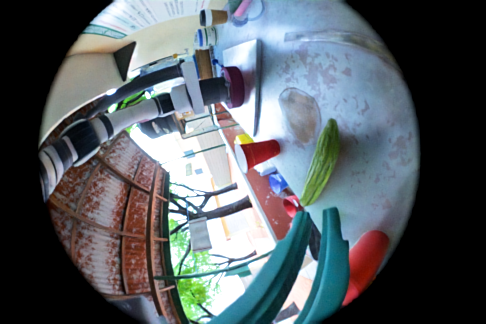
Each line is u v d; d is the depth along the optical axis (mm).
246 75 271
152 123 1811
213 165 7966
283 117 214
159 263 1094
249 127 384
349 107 80
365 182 75
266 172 1628
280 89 190
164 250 1341
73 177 479
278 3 71
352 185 95
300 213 65
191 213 3874
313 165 134
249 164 238
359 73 50
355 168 90
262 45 173
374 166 62
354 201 91
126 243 832
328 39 59
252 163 242
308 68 112
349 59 52
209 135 6079
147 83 267
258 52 187
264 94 250
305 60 109
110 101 238
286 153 242
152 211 1441
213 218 3920
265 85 231
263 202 1411
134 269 664
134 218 1203
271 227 1151
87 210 538
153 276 710
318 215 168
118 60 276
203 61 610
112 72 269
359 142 79
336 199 124
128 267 608
